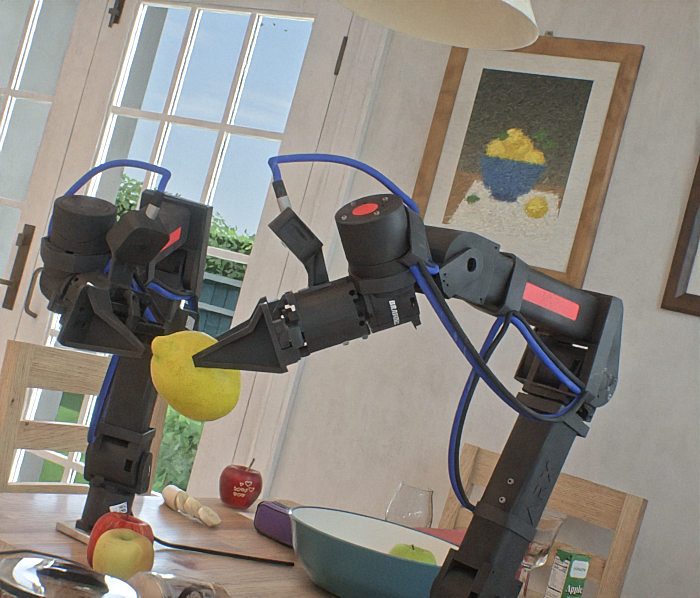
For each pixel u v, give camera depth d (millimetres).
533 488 1198
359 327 1027
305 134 2936
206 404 1014
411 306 1072
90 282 1135
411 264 1006
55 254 1146
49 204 3356
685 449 2328
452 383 2611
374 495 2665
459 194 2671
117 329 1050
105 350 1054
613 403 2418
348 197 2831
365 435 2702
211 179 3078
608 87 2529
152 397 1505
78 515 1650
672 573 2301
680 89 2455
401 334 2698
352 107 2848
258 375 2884
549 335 1251
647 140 2474
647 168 2464
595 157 2518
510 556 1189
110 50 3334
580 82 2564
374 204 1019
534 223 2565
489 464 2435
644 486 2357
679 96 2454
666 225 2423
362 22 2900
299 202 2911
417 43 2806
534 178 2582
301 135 2942
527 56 2641
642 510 2248
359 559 1509
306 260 1027
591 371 1191
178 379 1000
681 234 2382
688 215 2380
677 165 2432
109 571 1275
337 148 2851
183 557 1563
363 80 2844
